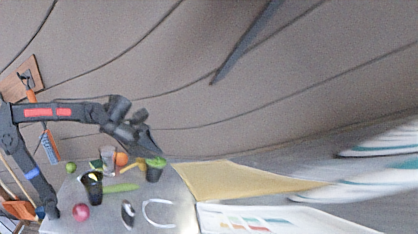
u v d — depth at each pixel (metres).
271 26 0.322
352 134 0.412
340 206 0.298
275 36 0.328
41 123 0.627
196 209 0.385
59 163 0.916
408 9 0.324
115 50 0.364
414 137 0.338
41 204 1.454
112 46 0.360
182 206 0.421
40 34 0.387
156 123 0.503
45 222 0.578
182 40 0.334
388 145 0.348
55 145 0.746
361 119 0.408
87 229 0.490
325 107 0.391
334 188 0.293
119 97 0.272
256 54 0.339
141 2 0.318
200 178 0.466
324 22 0.323
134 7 0.322
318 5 0.315
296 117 0.402
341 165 0.358
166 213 0.427
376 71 0.361
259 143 0.446
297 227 0.281
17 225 1.752
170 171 0.552
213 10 0.313
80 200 0.601
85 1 0.334
